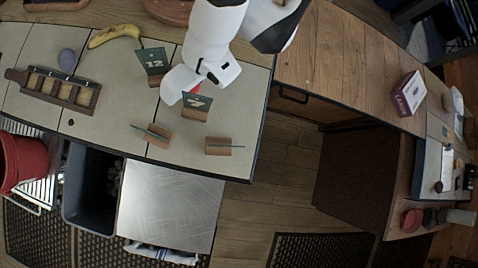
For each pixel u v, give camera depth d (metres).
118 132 0.514
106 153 1.119
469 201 0.982
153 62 0.432
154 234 0.711
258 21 0.336
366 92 0.713
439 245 1.151
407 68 0.811
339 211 1.357
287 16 0.332
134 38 0.544
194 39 0.331
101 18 0.524
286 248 1.651
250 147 0.590
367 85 0.719
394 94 0.724
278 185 1.697
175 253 0.760
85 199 0.895
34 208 1.194
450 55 1.401
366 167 1.222
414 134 0.775
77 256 1.241
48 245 1.183
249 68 0.613
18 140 0.468
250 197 1.636
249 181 0.579
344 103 0.681
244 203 1.621
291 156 1.747
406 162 0.953
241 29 0.362
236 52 0.608
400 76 0.786
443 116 0.882
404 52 0.821
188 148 0.553
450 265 0.922
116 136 0.512
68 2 0.466
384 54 0.771
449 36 2.777
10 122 0.595
